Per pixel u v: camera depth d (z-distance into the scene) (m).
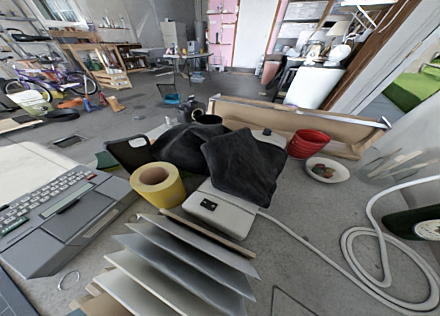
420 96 2.982
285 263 0.230
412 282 0.214
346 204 0.314
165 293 0.134
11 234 0.221
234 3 3.777
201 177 0.370
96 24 3.799
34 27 3.011
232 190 0.231
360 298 0.200
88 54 3.804
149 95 2.883
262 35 4.035
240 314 0.124
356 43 1.635
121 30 4.320
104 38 4.067
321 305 0.194
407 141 0.428
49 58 3.178
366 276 0.215
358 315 0.187
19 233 0.221
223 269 0.170
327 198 0.326
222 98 0.488
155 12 4.906
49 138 1.626
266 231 0.268
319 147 0.360
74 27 3.426
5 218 0.244
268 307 0.192
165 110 2.299
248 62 4.696
